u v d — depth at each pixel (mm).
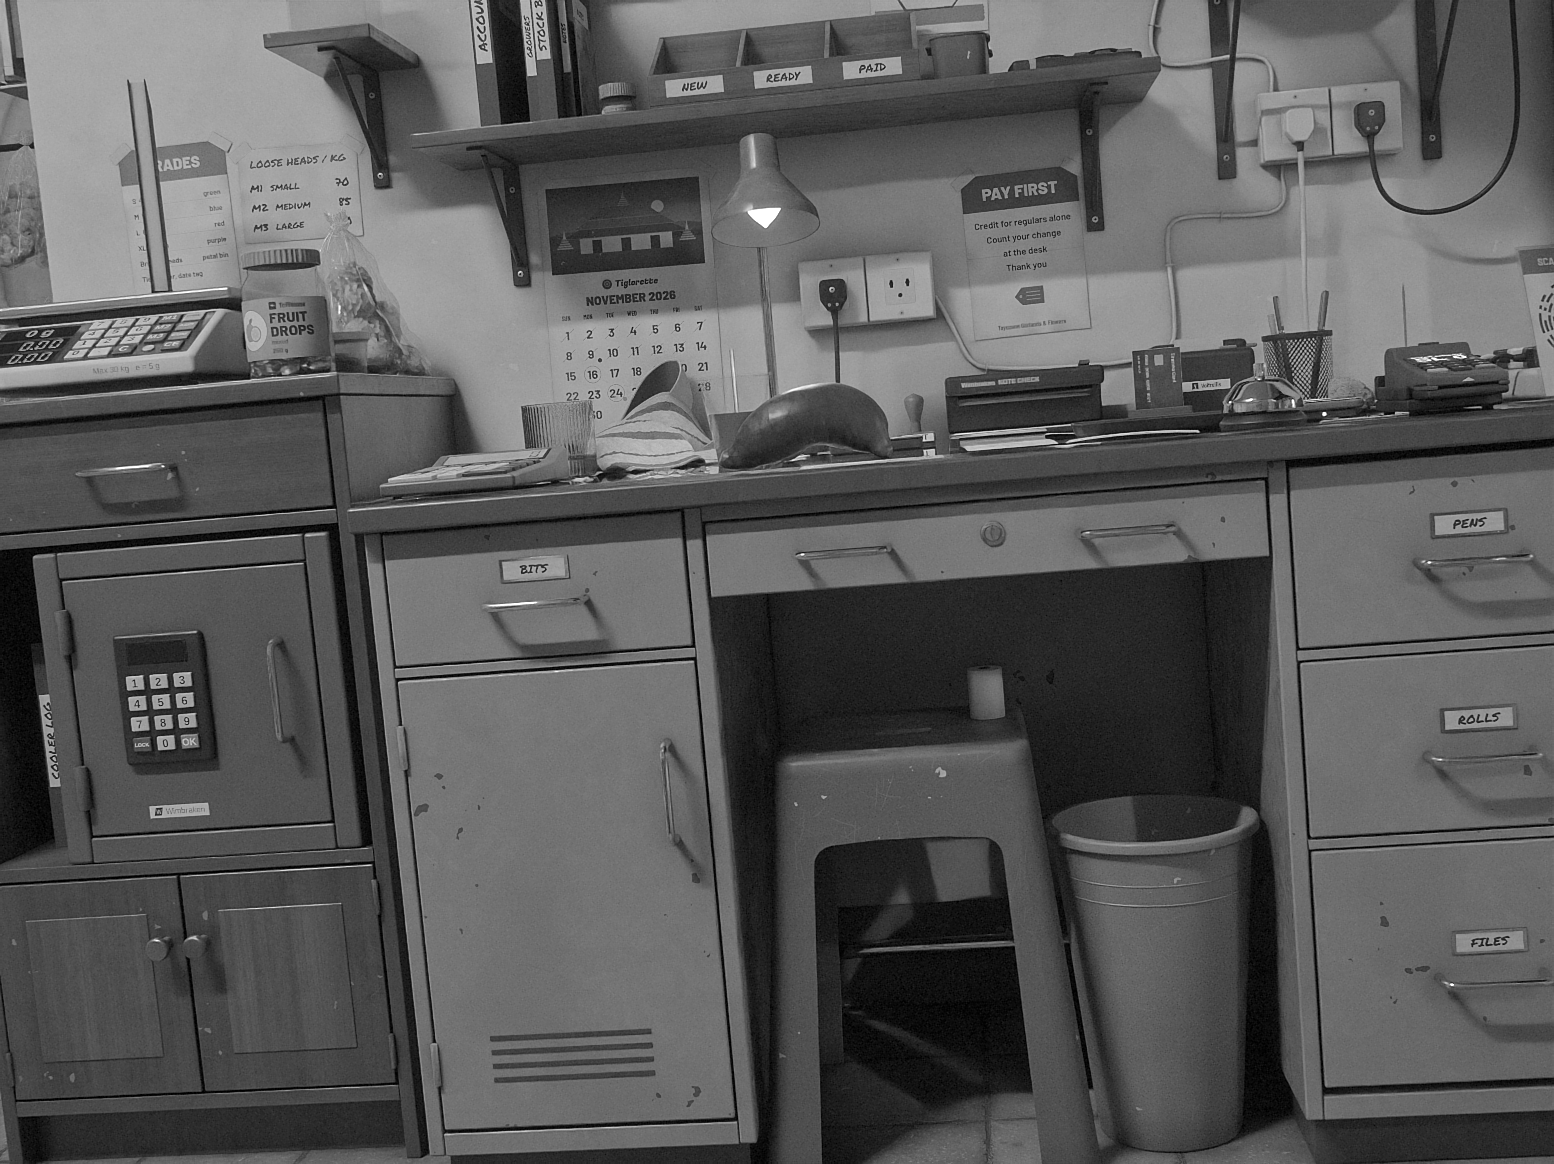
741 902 1839
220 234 2369
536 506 1753
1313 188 2226
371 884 1975
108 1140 2078
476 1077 1840
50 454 1962
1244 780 2004
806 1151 1839
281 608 1956
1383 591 1700
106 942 2012
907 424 2305
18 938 2024
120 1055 2024
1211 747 2246
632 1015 1816
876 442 1752
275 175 2354
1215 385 2042
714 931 1799
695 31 2282
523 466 1848
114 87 2365
